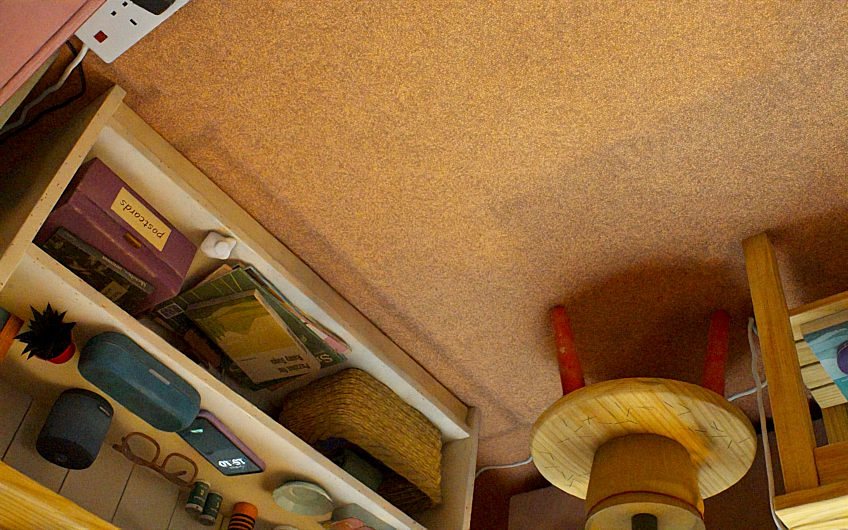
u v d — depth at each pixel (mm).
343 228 1310
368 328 1459
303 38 1068
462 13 1014
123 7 1022
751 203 1170
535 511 1706
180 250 1248
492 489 1847
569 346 1320
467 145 1161
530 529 1685
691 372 1462
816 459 949
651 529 1162
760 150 1103
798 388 1014
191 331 1372
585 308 1375
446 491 1522
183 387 1091
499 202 1230
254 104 1155
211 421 1153
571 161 1158
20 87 777
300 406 1473
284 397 1557
